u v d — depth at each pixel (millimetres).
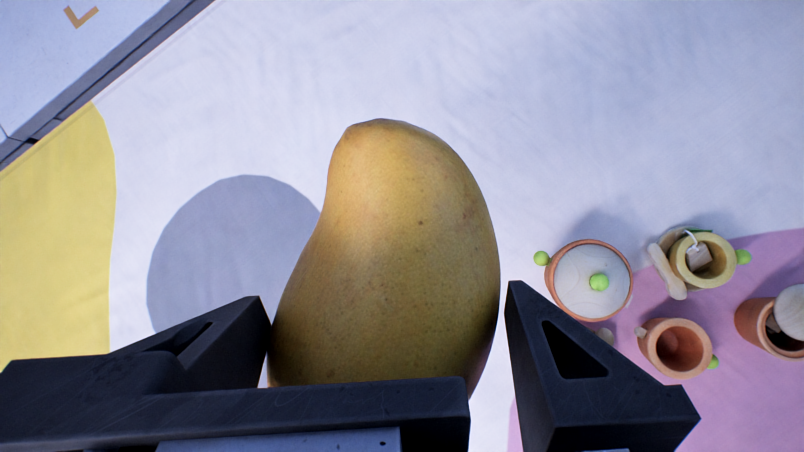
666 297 421
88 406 71
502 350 434
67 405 71
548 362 101
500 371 432
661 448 98
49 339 497
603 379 97
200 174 496
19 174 525
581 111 451
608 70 452
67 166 518
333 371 110
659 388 95
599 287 339
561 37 462
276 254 474
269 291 471
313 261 121
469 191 123
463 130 464
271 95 496
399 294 109
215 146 497
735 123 431
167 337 99
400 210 112
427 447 74
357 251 112
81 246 505
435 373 112
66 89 632
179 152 502
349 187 116
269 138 490
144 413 69
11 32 652
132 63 677
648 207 432
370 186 113
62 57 636
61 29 641
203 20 517
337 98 485
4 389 74
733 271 381
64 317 497
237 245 481
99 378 75
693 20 447
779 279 411
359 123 123
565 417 90
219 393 72
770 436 397
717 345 411
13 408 71
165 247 491
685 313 417
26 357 498
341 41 492
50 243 510
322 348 111
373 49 486
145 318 485
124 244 498
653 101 443
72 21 640
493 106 463
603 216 436
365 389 71
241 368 109
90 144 518
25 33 649
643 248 428
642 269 426
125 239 499
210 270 482
